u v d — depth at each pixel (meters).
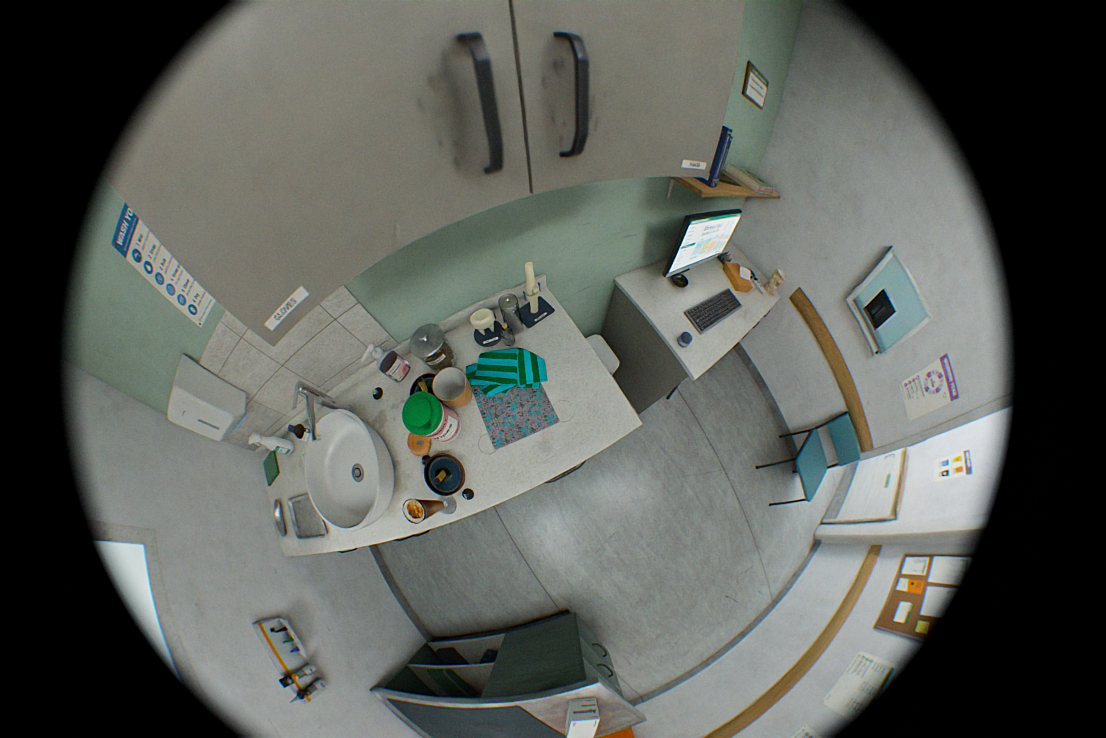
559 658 0.496
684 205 0.815
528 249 0.727
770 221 0.827
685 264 0.924
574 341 0.796
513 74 0.100
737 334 0.922
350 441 0.664
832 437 0.685
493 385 0.729
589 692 0.229
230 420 0.301
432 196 0.190
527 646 0.656
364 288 0.528
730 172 0.618
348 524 0.478
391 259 0.513
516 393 0.733
